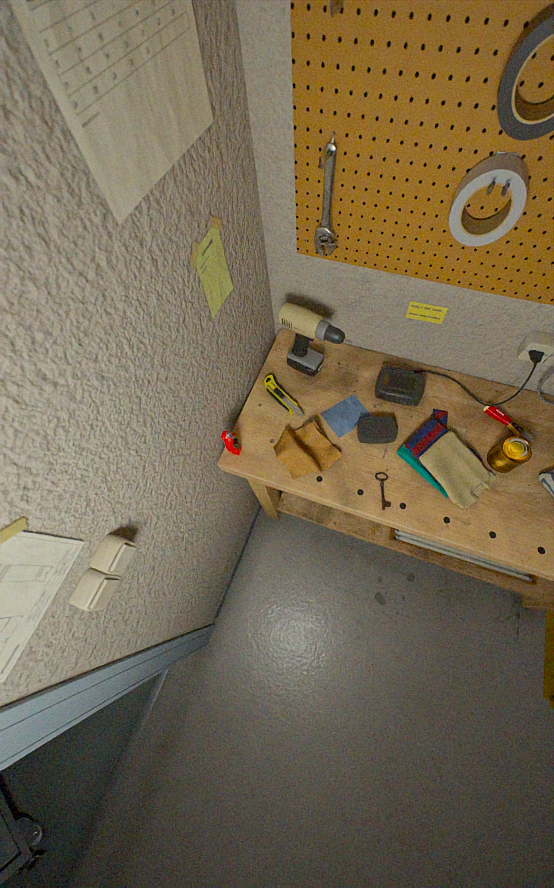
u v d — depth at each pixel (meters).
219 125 0.562
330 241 0.748
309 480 0.912
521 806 1.305
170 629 1.052
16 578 0.438
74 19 0.322
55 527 0.478
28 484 0.416
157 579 0.852
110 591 0.596
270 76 0.579
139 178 0.435
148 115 0.425
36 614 0.491
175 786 1.366
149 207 0.469
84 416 0.468
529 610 1.560
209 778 1.370
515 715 1.411
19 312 0.347
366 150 0.601
